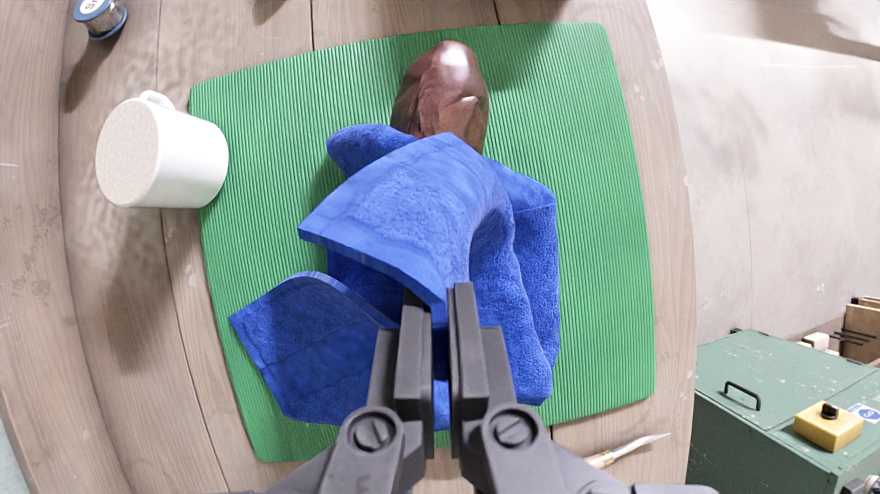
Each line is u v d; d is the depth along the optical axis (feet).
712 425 2.472
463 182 0.478
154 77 0.892
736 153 3.796
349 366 0.866
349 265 0.905
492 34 0.902
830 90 3.808
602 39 0.911
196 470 0.954
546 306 0.869
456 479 0.977
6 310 0.657
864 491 1.235
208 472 0.955
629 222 0.938
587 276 0.941
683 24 3.695
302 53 0.906
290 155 0.903
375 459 0.188
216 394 0.944
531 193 0.788
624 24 0.927
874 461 1.258
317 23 0.902
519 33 0.904
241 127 0.894
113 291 0.918
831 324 3.568
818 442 1.551
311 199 0.910
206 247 0.907
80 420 0.834
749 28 3.721
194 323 0.932
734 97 3.761
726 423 2.299
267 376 0.914
